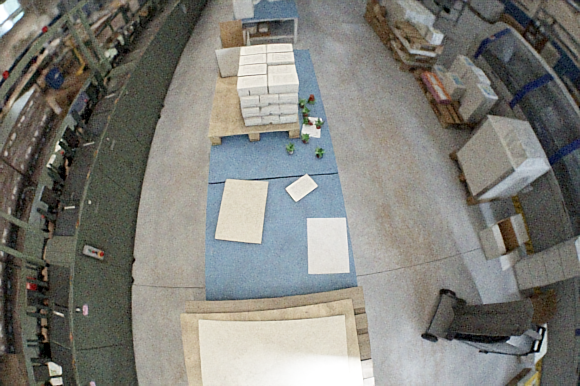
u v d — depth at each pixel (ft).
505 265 6.794
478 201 7.605
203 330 4.246
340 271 5.340
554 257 4.596
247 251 5.539
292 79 5.388
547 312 4.907
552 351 3.911
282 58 5.786
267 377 3.857
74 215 4.600
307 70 8.332
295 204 6.053
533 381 3.622
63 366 2.845
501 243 6.369
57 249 4.173
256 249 5.562
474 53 8.828
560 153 4.988
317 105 7.513
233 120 6.668
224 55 6.722
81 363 3.177
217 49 6.727
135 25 7.963
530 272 5.754
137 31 8.371
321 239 5.671
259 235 5.629
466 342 5.281
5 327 3.165
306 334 4.269
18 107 5.551
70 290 3.774
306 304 4.602
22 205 5.835
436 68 10.223
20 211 5.667
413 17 10.805
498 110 8.284
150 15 9.233
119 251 6.199
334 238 5.680
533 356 4.104
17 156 5.504
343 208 6.009
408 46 10.169
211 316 4.415
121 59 7.805
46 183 5.012
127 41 7.630
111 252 5.776
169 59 10.190
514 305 3.450
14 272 4.721
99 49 6.264
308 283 5.229
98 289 4.820
